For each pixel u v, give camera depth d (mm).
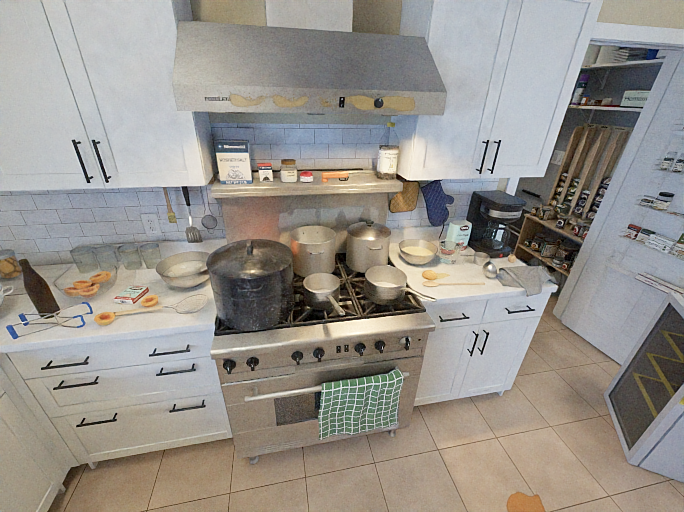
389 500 1520
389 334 1283
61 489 1499
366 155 1713
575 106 2681
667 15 1688
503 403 2020
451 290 1529
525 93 1405
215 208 1682
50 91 1067
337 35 1158
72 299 1386
